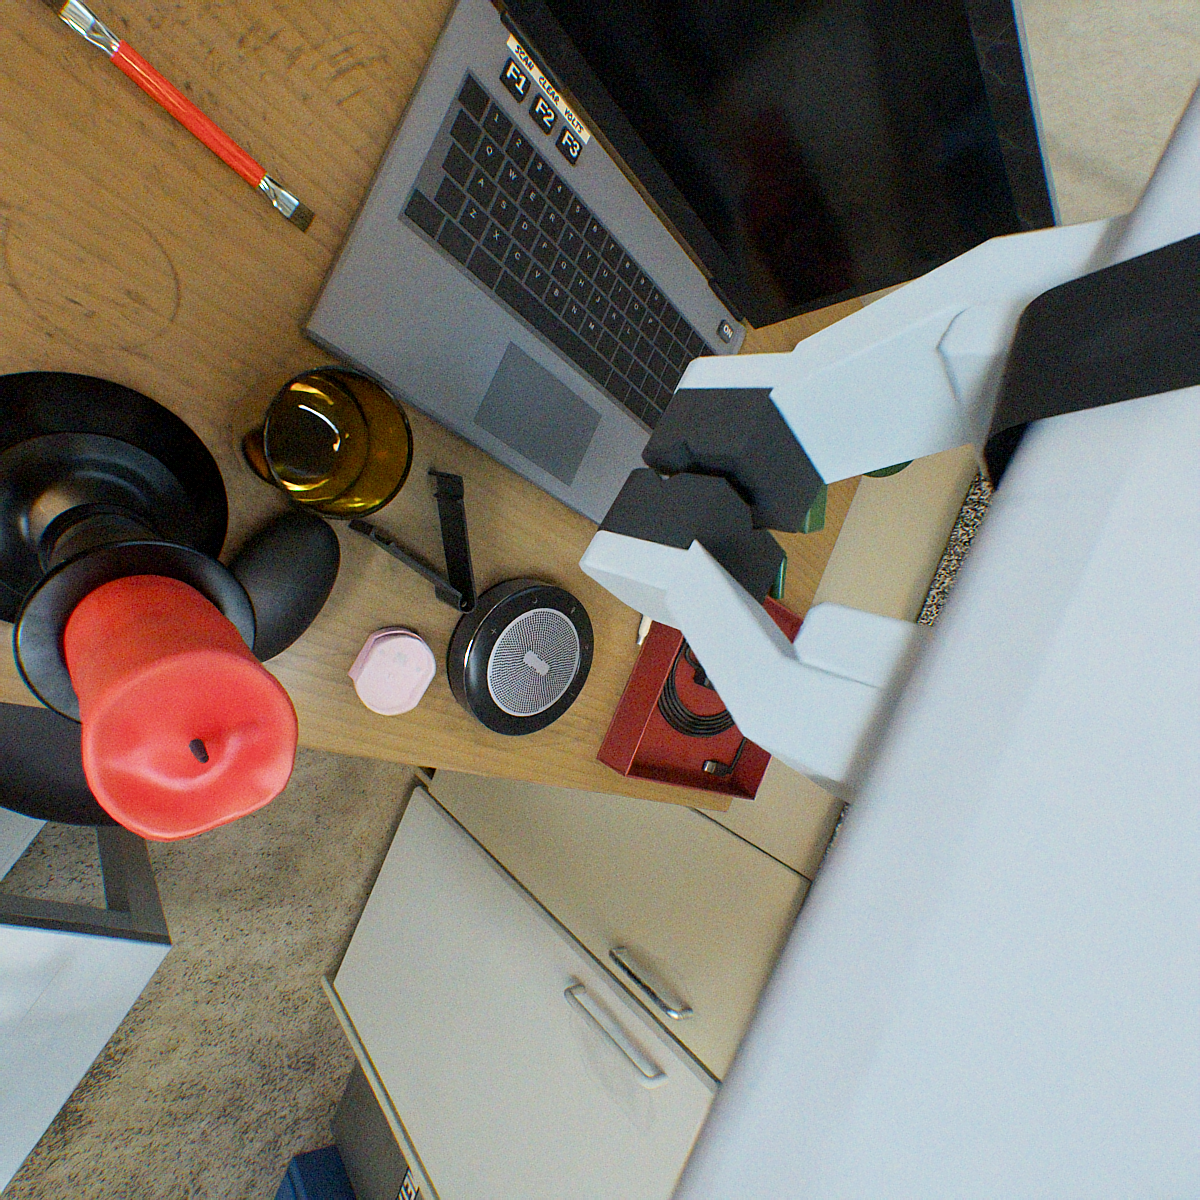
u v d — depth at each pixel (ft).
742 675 0.191
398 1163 4.257
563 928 3.239
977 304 0.196
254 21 1.091
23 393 0.968
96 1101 3.742
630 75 1.323
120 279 1.058
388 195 1.226
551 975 3.158
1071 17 1.392
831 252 1.611
